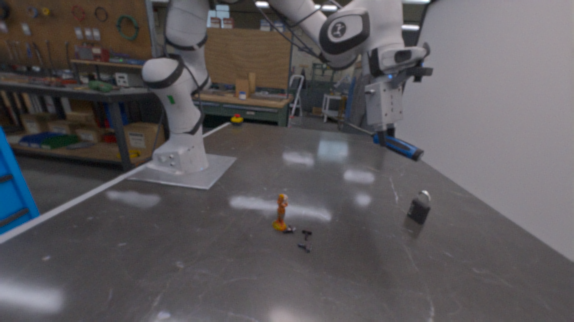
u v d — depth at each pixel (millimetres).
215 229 500
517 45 691
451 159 924
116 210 537
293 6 521
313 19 546
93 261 394
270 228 520
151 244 442
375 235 527
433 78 1127
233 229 505
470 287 408
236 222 531
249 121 2653
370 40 428
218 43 2435
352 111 3889
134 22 2167
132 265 392
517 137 656
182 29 582
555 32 589
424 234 547
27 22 2365
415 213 595
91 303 325
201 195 635
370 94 437
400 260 457
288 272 405
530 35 654
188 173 745
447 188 826
